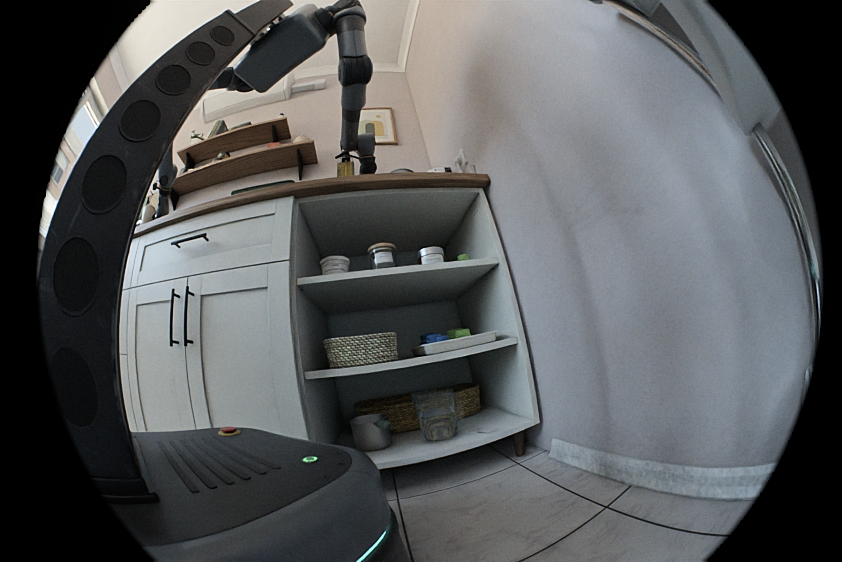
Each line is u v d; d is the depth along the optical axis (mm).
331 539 108
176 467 105
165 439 162
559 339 525
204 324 458
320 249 927
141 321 384
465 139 862
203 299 475
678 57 105
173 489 68
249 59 378
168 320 423
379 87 1527
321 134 1266
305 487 151
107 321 66
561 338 518
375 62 1560
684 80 122
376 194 686
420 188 722
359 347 576
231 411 413
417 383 950
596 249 399
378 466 466
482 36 557
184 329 401
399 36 1344
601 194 363
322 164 1196
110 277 75
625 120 263
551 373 555
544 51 363
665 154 214
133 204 98
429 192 726
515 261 681
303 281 580
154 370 362
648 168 253
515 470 494
